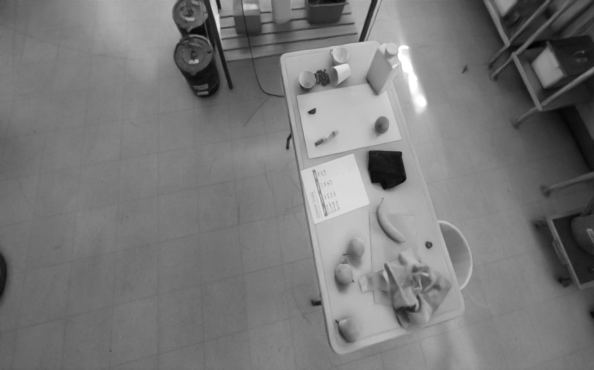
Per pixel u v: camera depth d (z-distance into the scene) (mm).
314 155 1034
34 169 1686
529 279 1697
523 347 1569
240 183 1756
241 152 1825
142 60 1999
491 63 2193
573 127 2062
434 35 2294
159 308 1494
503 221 1807
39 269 1511
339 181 1009
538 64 1889
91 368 1385
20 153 1711
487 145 1987
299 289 1579
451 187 1858
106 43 2024
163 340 1448
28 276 1496
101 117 1831
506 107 2110
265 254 1627
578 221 1650
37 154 1717
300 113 1088
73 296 1481
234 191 1736
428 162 1906
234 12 1722
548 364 1550
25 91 1850
